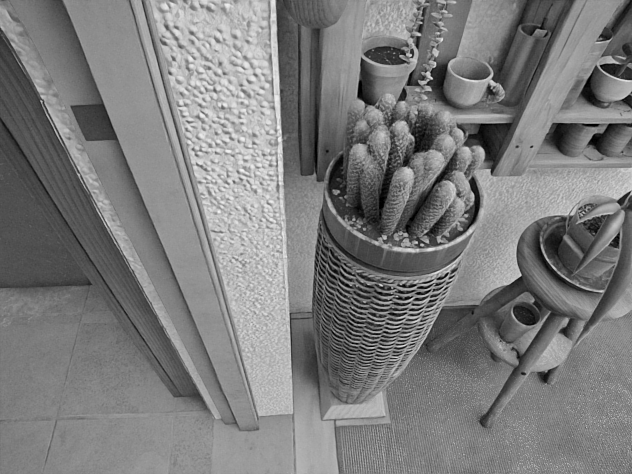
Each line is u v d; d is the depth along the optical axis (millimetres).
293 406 1251
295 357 1336
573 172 979
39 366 1291
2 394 1238
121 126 378
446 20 663
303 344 1362
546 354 1064
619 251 714
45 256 1319
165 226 490
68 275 1408
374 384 946
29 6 313
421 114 542
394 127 497
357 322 729
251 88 402
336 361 886
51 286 1453
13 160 526
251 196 517
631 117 725
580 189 1030
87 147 420
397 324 712
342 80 616
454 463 1169
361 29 559
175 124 413
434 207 509
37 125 489
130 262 606
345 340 785
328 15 453
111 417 1215
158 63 363
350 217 597
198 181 491
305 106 668
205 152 459
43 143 509
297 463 1163
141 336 935
